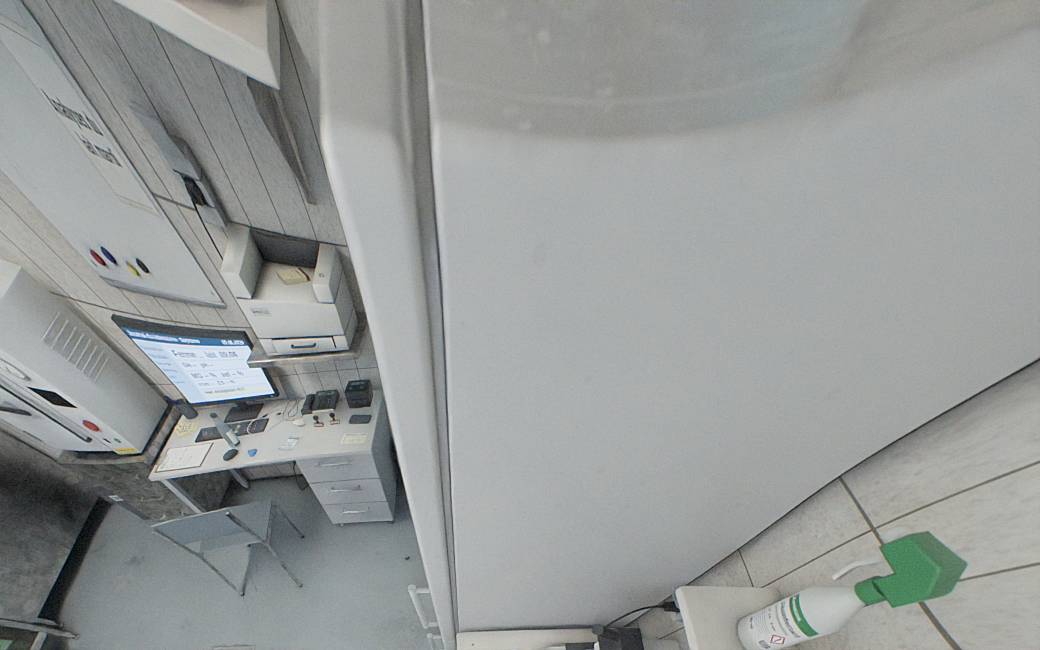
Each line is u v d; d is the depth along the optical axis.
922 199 0.186
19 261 1.176
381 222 0.163
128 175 1.004
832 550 0.417
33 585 1.719
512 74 0.164
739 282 0.192
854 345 0.233
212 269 1.119
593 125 0.156
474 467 0.391
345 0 0.175
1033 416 0.284
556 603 0.890
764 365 0.239
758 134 0.159
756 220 0.175
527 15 0.179
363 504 1.955
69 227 1.092
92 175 1.017
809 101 0.161
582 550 0.611
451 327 0.215
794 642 0.404
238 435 1.511
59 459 1.365
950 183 0.185
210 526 1.358
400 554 2.149
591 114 0.159
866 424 0.297
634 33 0.180
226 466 1.442
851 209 0.181
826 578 0.433
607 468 0.394
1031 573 0.275
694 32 0.181
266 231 1.024
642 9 0.186
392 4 0.186
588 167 0.155
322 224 1.028
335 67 0.159
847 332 0.225
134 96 0.938
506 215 0.162
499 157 0.152
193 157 0.968
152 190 1.019
